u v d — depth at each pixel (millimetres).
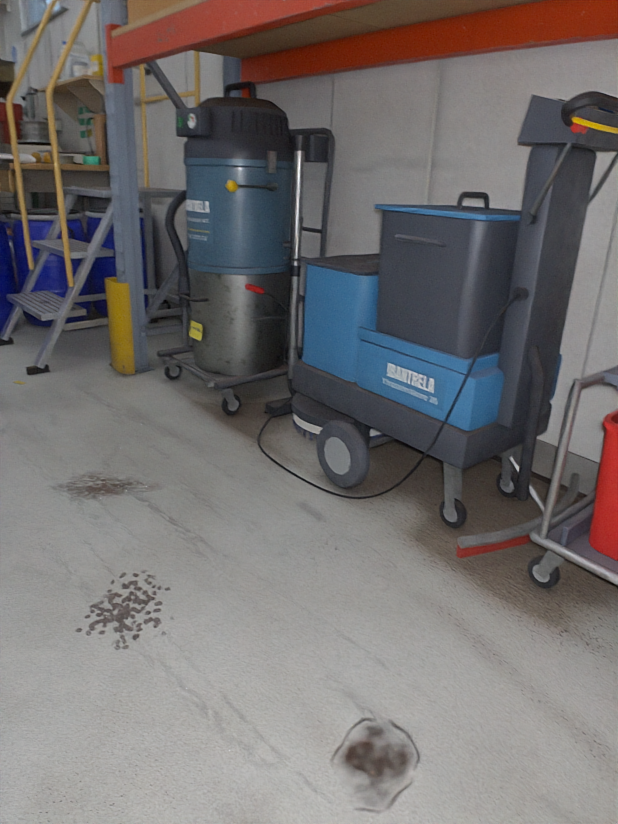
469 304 1304
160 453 1852
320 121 2249
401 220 1388
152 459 1812
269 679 1040
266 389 2434
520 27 1483
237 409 2169
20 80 2559
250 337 2187
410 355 1443
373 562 1374
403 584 1303
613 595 1288
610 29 1318
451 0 1481
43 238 3027
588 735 948
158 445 1904
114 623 1151
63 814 793
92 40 3697
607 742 935
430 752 914
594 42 1429
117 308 2420
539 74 1557
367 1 1195
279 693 1012
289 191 2114
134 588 1251
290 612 1205
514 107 1634
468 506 1627
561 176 1182
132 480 1685
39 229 3012
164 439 1948
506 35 1517
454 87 1768
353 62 1946
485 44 1569
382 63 1859
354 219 2221
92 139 3978
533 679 1059
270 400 2319
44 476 1682
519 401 1362
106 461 1786
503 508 1624
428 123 1870
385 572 1341
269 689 1019
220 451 1883
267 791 843
